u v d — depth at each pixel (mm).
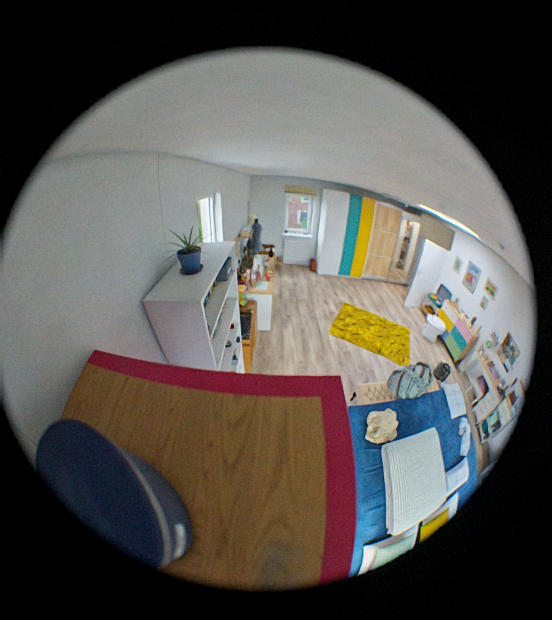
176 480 252
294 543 150
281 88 170
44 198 150
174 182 921
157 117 230
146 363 480
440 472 701
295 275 5080
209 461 299
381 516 682
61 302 343
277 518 204
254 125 456
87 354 471
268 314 3226
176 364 1116
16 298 145
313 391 435
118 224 568
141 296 835
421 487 681
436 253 3103
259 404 411
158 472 250
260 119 390
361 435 1422
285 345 3167
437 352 2879
